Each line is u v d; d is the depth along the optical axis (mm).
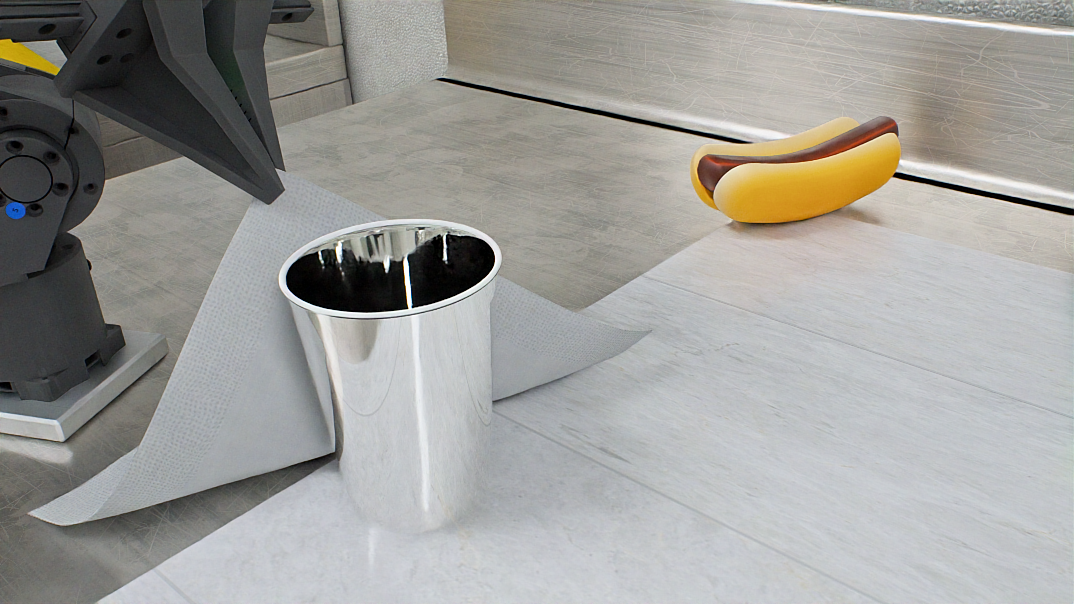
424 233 369
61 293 425
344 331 308
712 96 759
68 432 423
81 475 401
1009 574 327
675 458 392
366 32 1069
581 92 848
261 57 372
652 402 428
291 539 359
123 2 318
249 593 335
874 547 342
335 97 1109
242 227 365
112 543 363
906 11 637
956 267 533
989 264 534
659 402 428
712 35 738
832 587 326
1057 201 608
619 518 361
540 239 593
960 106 633
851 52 669
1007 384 429
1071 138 595
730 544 346
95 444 420
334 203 363
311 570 344
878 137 591
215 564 349
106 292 553
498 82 909
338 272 364
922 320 482
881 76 661
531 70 879
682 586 329
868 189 593
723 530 353
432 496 349
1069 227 575
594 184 672
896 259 545
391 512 352
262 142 360
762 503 365
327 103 1103
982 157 636
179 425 354
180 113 361
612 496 373
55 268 420
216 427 361
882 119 613
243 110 362
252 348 364
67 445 420
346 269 367
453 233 364
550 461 394
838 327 480
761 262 549
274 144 362
